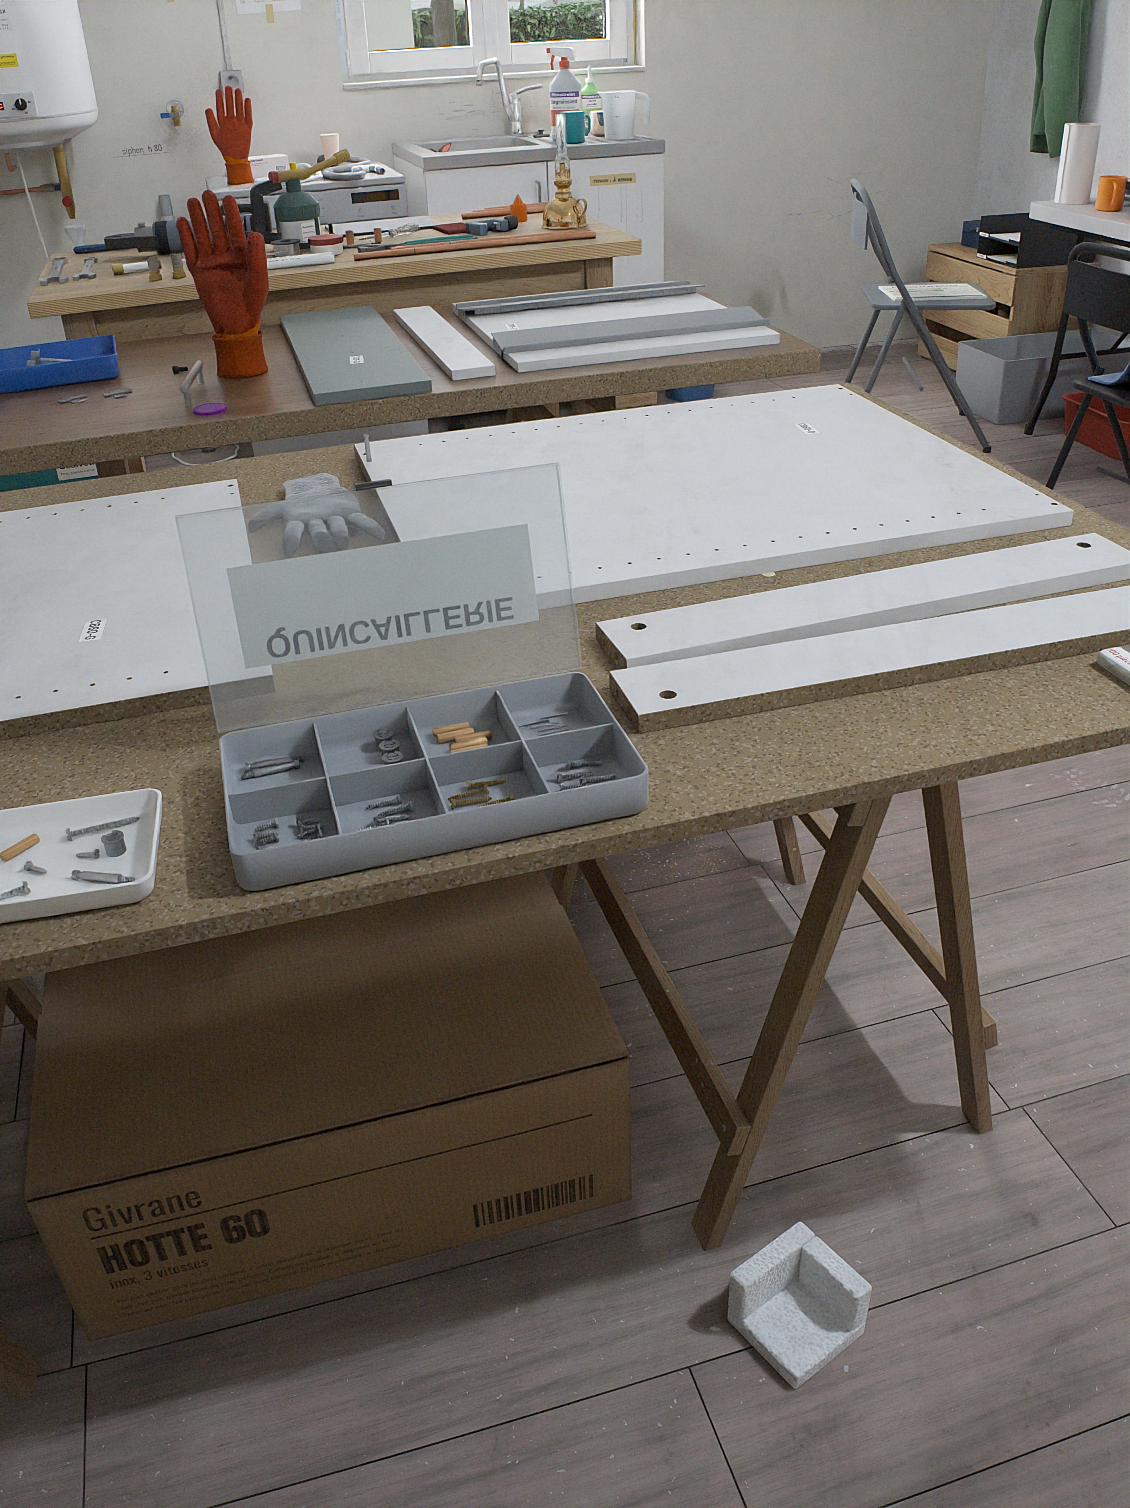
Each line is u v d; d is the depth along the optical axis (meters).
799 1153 1.544
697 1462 1.214
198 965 1.510
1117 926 1.886
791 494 1.388
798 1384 1.270
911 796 2.216
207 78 3.931
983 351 4.225
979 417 4.149
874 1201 1.476
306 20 3.927
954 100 4.669
